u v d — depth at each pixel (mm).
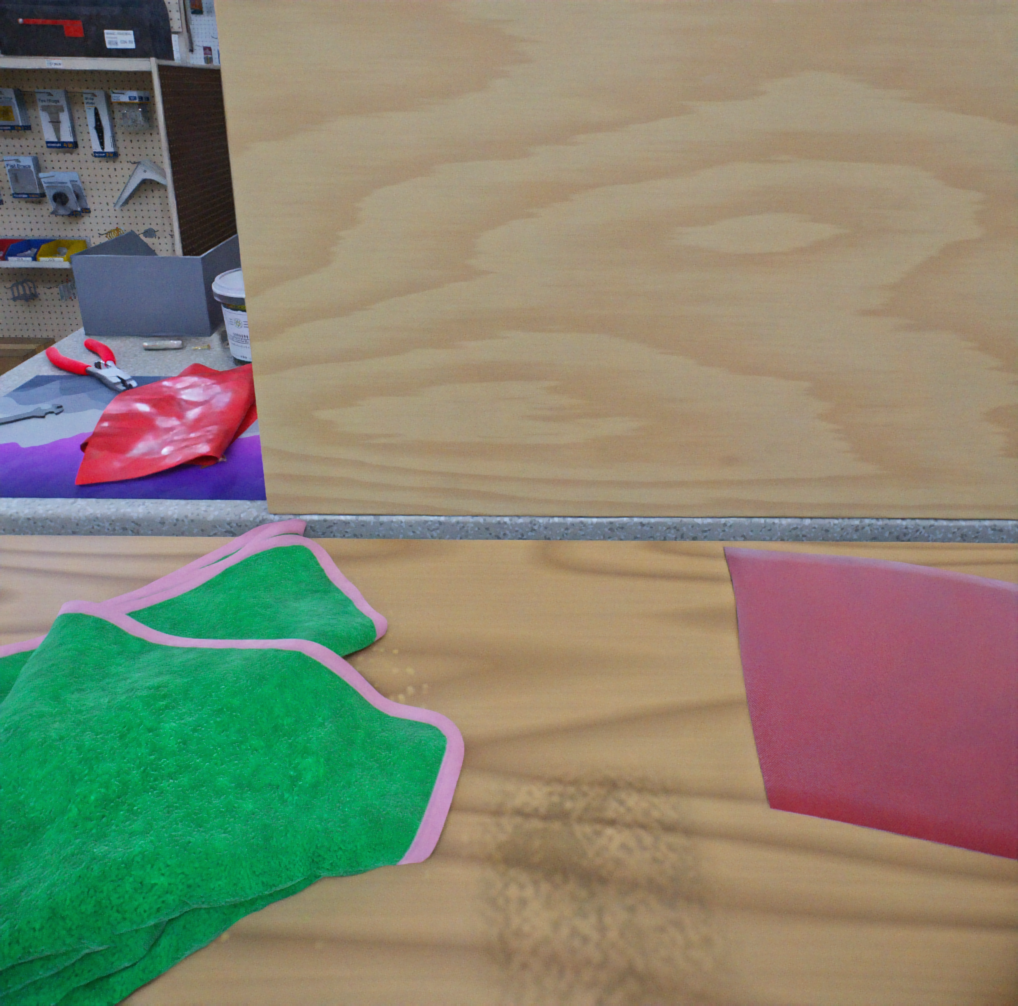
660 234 389
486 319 405
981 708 313
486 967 220
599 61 358
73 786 243
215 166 2726
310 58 357
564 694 318
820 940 228
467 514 450
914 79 362
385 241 390
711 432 431
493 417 427
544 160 375
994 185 381
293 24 352
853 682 325
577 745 293
